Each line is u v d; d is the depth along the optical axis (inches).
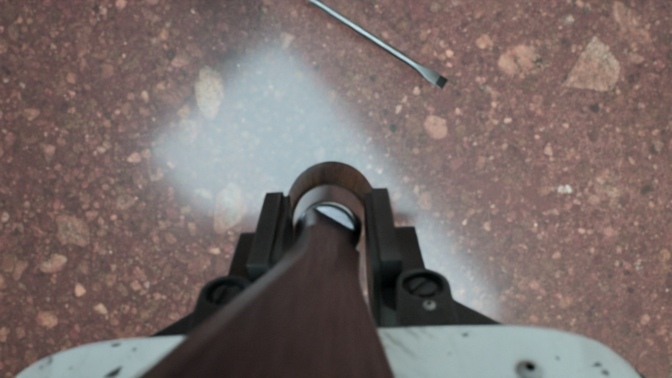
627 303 9.68
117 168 9.44
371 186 8.62
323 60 9.33
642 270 9.64
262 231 5.17
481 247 9.59
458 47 9.33
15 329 9.63
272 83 9.35
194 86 9.34
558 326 9.70
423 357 2.96
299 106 9.38
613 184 9.52
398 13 9.28
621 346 9.74
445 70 9.35
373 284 4.83
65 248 9.53
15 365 9.68
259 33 9.29
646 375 9.78
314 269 3.04
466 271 9.62
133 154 9.42
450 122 9.42
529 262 9.61
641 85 9.40
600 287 9.66
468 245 9.58
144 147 9.41
